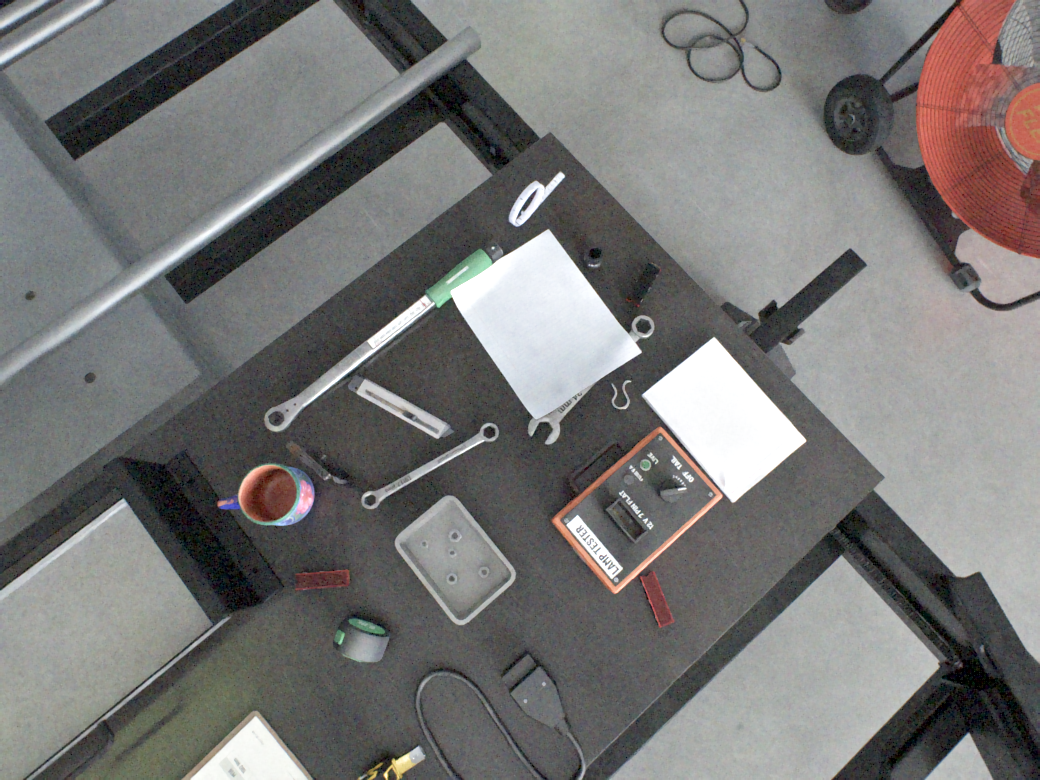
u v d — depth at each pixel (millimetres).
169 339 1131
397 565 995
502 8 1915
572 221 1127
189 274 1246
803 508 1023
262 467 942
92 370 1117
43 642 885
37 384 1110
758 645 1518
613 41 1893
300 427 1040
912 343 1691
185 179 1778
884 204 1782
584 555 920
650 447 953
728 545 1009
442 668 963
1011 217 1629
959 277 1695
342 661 963
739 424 1037
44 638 886
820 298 1254
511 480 1026
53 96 1832
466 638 973
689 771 1456
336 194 1357
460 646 970
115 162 1787
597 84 1860
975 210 1654
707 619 984
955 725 1065
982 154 1691
